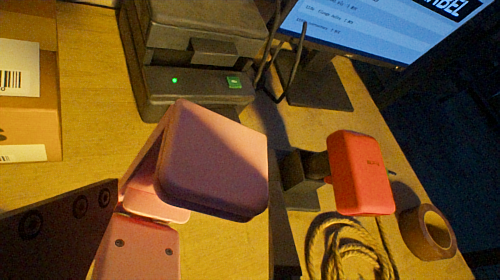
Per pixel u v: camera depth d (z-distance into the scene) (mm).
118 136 417
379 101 2064
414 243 582
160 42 374
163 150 85
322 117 673
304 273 453
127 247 129
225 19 393
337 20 519
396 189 675
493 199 2866
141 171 121
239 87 459
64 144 377
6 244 71
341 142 380
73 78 427
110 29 503
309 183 465
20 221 75
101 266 116
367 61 659
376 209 348
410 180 721
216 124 97
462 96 3906
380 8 516
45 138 309
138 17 396
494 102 3864
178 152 82
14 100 260
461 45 1617
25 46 289
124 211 156
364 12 516
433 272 597
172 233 149
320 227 498
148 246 135
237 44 426
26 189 334
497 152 3527
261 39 436
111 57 477
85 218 102
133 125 437
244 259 418
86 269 103
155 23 347
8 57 275
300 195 508
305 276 452
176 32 368
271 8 680
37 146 318
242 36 417
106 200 115
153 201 137
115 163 397
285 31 514
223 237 419
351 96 781
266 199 93
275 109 608
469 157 3074
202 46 384
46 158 347
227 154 93
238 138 100
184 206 84
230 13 405
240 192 88
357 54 626
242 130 103
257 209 89
